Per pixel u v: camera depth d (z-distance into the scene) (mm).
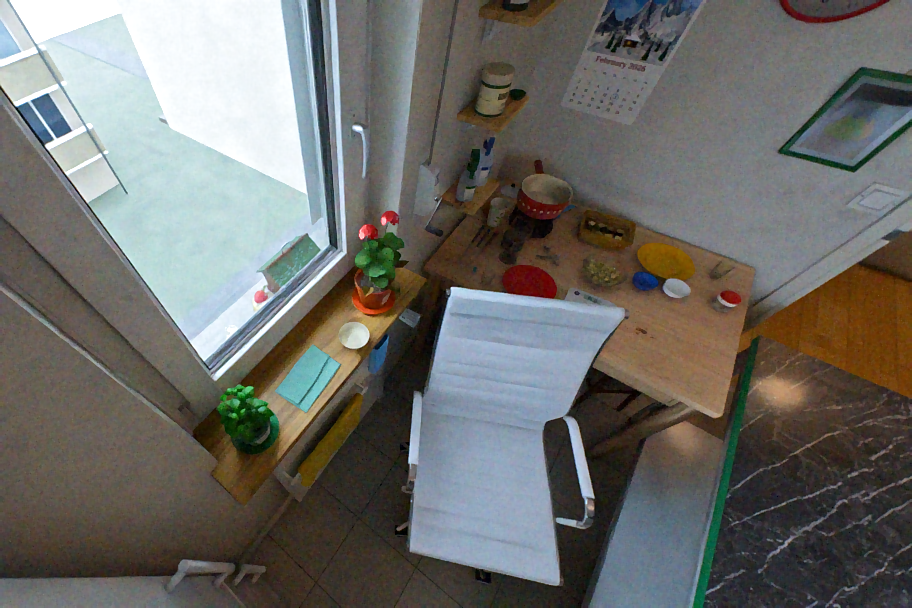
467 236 1639
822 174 1205
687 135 1346
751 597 887
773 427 1104
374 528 1670
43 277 524
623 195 1604
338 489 1768
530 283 1470
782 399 1150
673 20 1179
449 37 806
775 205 1324
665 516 1447
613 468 1766
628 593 1320
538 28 1299
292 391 1070
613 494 1704
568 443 1839
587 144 1560
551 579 1146
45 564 635
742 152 1287
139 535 833
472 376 1238
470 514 1254
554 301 1026
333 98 820
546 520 1234
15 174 426
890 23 958
